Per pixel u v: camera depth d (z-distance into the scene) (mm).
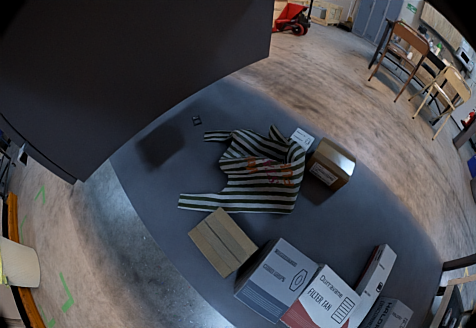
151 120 264
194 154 525
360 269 345
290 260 266
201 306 473
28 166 787
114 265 522
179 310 461
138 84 199
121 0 88
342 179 397
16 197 605
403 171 705
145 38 154
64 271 459
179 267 372
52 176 725
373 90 1089
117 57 145
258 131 564
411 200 617
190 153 527
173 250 392
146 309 450
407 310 166
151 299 473
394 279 306
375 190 454
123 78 174
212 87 691
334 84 1061
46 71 74
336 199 447
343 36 1967
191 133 566
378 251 340
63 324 284
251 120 589
